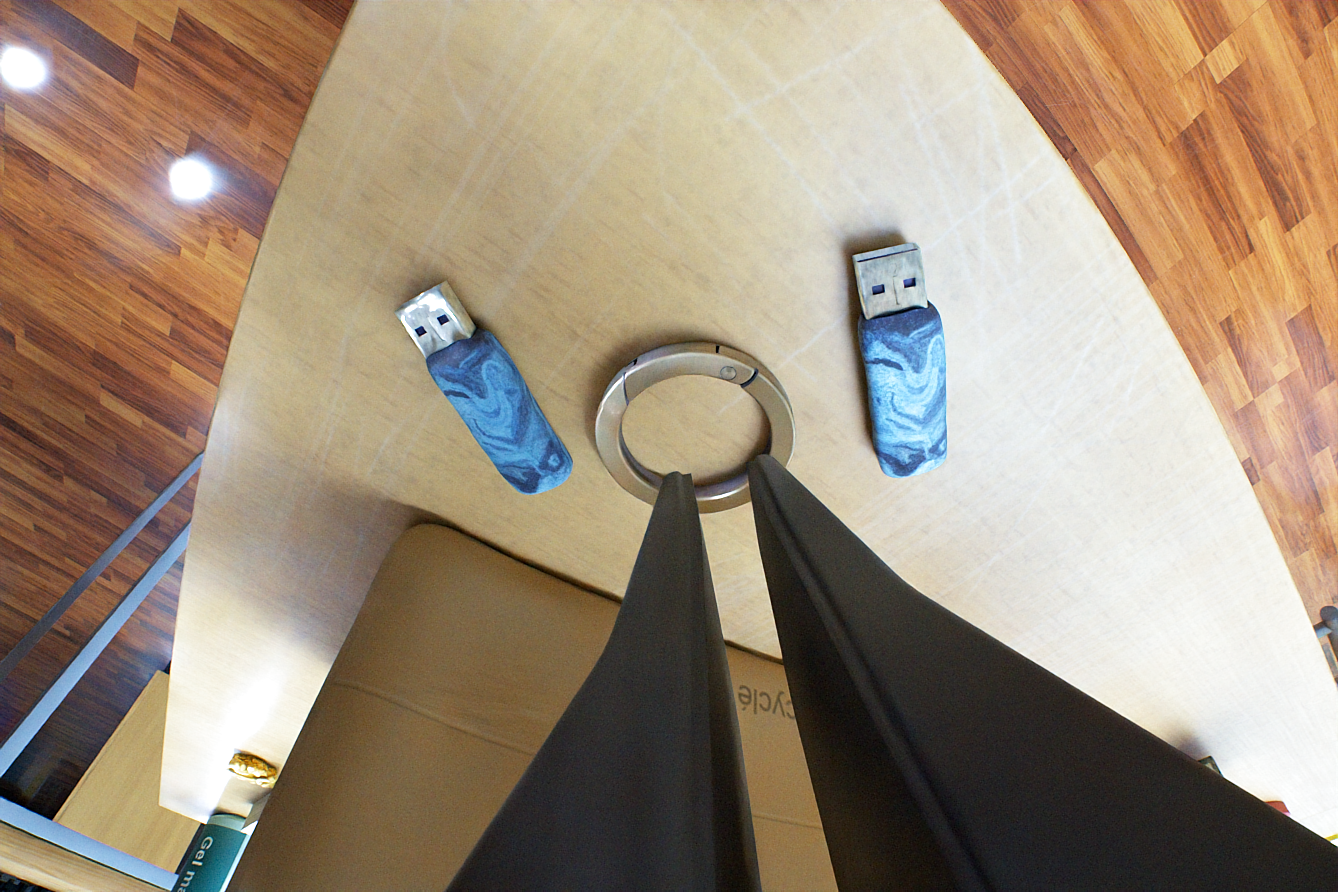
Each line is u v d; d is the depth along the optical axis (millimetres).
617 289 111
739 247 105
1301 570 1462
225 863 360
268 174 933
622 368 121
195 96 840
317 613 186
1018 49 761
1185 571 154
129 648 2147
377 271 110
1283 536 1372
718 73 86
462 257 108
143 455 1394
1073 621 169
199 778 339
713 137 93
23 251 1018
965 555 152
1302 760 253
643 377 117
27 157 891
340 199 101
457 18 81
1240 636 175
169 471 1426
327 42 797
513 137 94
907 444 119
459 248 107
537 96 89
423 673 120
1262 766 255
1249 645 179
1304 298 949
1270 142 786
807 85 86
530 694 132
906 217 99
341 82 87
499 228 104
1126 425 123
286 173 97
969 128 88
